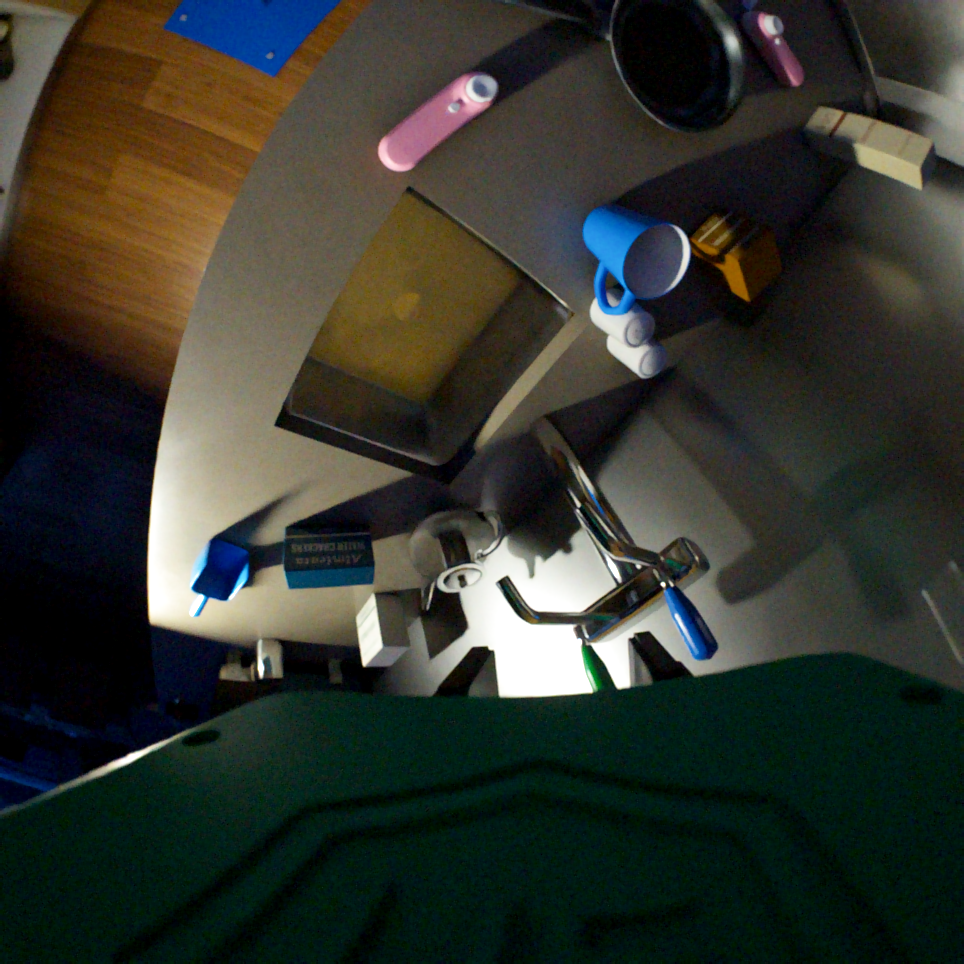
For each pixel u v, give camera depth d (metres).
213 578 0.620
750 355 0.509
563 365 0.548
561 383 0.571
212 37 0.427
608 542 0.301
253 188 0.270
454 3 0.186
